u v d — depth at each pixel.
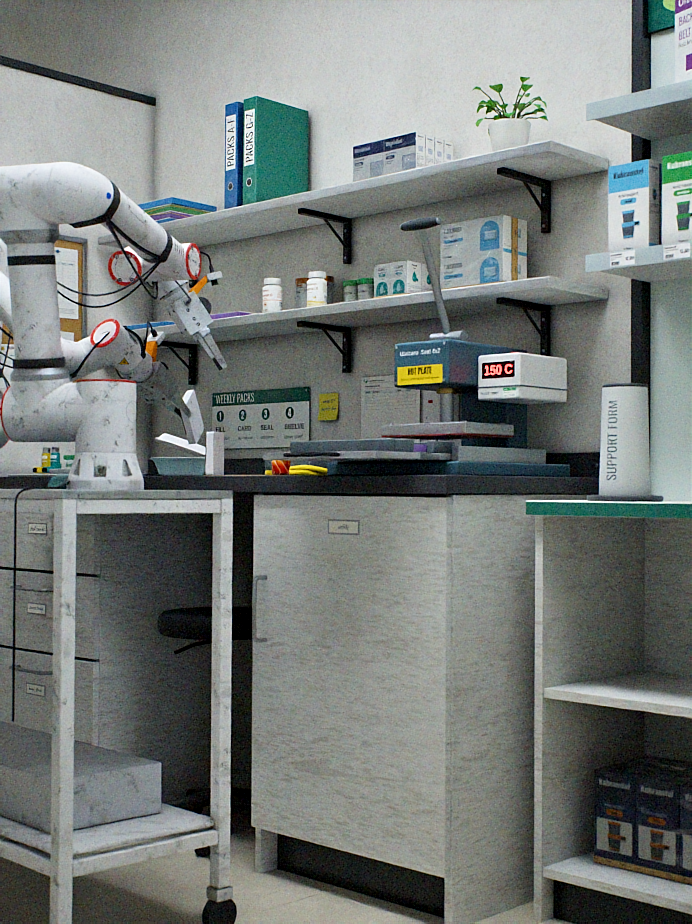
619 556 2.893
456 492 2.629
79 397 2.557
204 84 4.093
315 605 2.868
